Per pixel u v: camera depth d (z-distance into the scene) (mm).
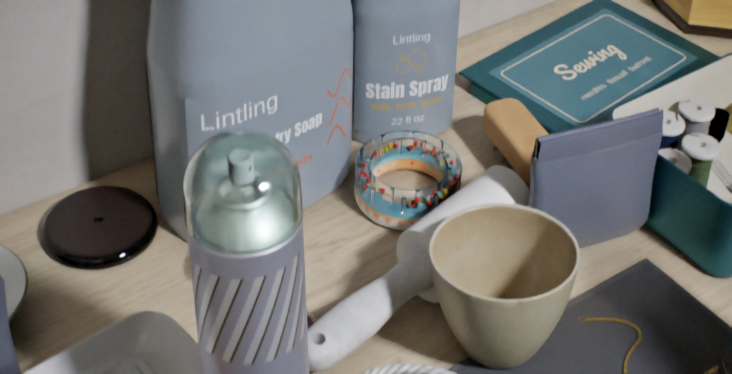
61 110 900
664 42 1103
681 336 824
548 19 1158
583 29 1116
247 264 630
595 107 1016
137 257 873
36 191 919
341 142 923
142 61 924
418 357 804
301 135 881
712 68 986
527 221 815
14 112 876
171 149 851
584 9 1146
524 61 1070
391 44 939
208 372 682
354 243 893
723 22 1134
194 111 818
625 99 1027
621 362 803
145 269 863
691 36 1142
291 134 873
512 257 826
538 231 813
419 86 966
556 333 822
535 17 1161
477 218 817
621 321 831
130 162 961
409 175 959
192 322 823
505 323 745
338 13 862
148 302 837
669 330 828
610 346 814
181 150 842
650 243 904
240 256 628
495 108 973
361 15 928
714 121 987
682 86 971
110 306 833
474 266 826
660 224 901
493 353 771
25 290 804
